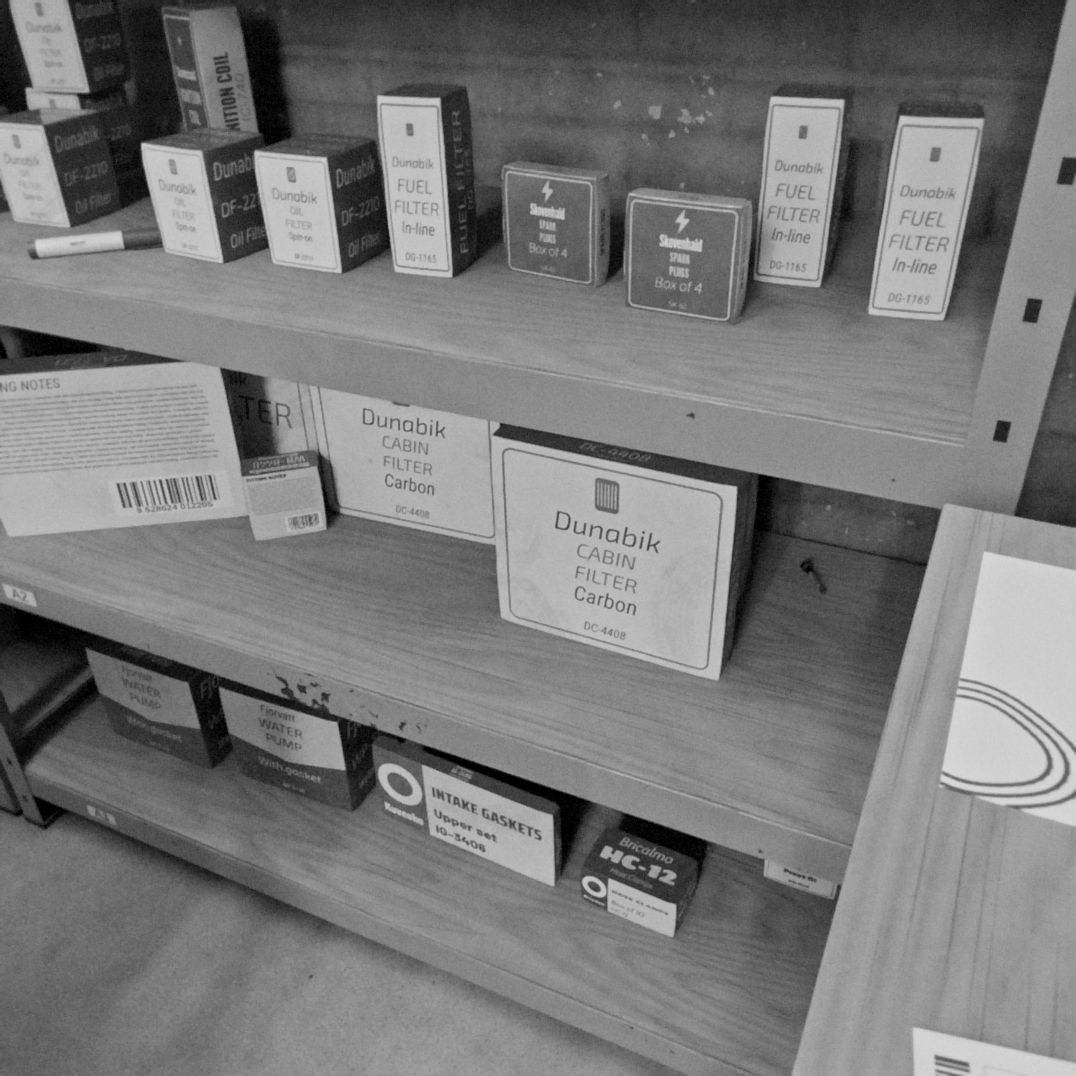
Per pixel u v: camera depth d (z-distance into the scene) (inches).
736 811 34.76
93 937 53.83
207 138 37.10
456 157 34.20
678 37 40.20
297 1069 47.64
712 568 37.46
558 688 40.04
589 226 33.45
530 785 55.76
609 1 40.57
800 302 33.04
